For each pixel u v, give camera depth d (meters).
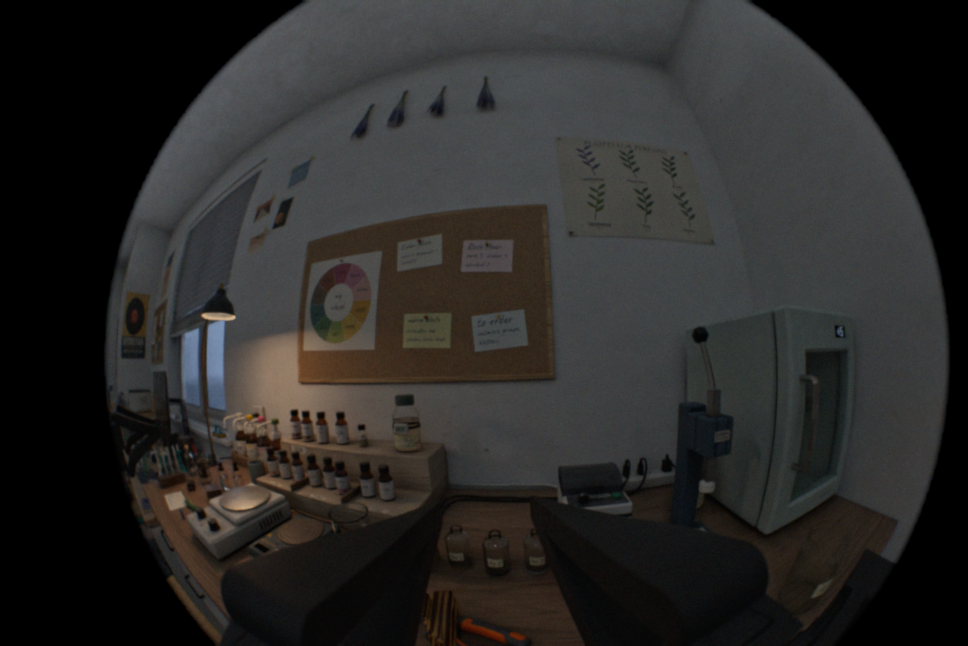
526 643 0.192
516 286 0.687
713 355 0.513
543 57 0.717
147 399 0.584
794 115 0.257
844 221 0.266
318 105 0.738
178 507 0.180
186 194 0.607
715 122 0.602
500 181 0.706
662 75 0.708
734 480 0.414
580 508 0.070
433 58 0.715
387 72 0.727
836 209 0.278
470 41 0.645
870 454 0.225
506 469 0.692
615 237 0.697
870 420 0.244
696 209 0.692
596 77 0.711
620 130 0.704
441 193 0.709
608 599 0.051
